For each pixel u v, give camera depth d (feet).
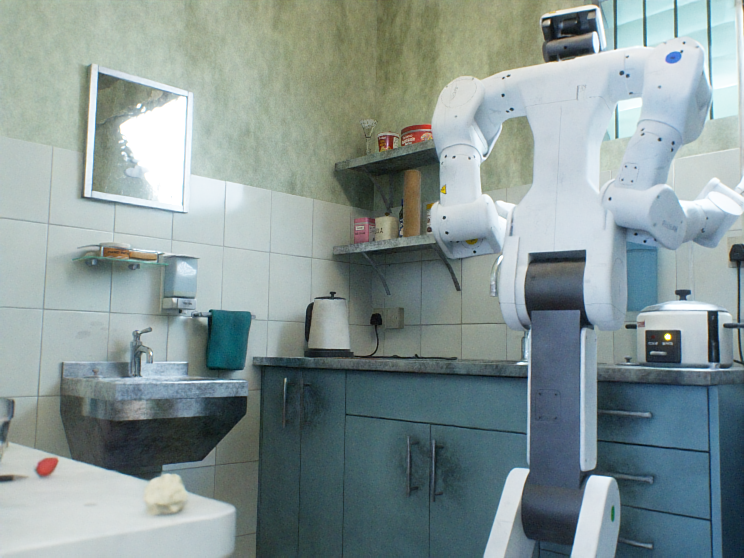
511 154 8.802
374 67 10.587
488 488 6.433
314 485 8.054
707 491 5.133
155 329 7.966
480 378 6.587
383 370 7.269
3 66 7.040
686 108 4.465
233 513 2.564
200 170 8.486
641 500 5.460
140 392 6.555
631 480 5.384
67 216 7.369
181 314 8.193
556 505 4.514
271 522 8.534
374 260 10.292
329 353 8.667
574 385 4.610
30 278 7.088
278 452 8.544
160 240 8.066
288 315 9.234
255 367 8.844
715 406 5.140
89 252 7.490
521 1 8.875
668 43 4.665
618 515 4.675
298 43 9.619
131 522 2.357
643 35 7.795
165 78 8.238
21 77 7.150
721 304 6.934
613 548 4.537
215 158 8.636
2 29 7.052
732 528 5.183
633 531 5.484
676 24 7.550
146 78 8.076
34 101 7.224
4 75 7.041
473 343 8.959
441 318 9.348
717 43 7.471
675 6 7.570
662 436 5.386
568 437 4.584
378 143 9.718
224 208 8.671
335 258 9.836
